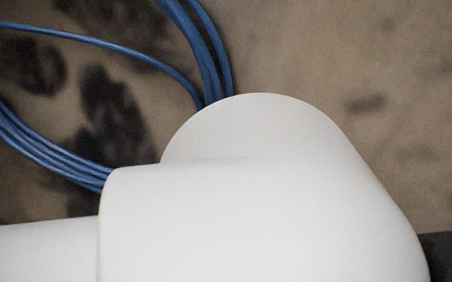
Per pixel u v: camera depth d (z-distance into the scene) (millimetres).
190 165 95
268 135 106
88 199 230
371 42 167
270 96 133
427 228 186
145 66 196
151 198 88
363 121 178
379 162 182
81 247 91
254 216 85
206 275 81
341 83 176
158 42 190
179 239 83
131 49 189
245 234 83
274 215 85
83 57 202
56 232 94
